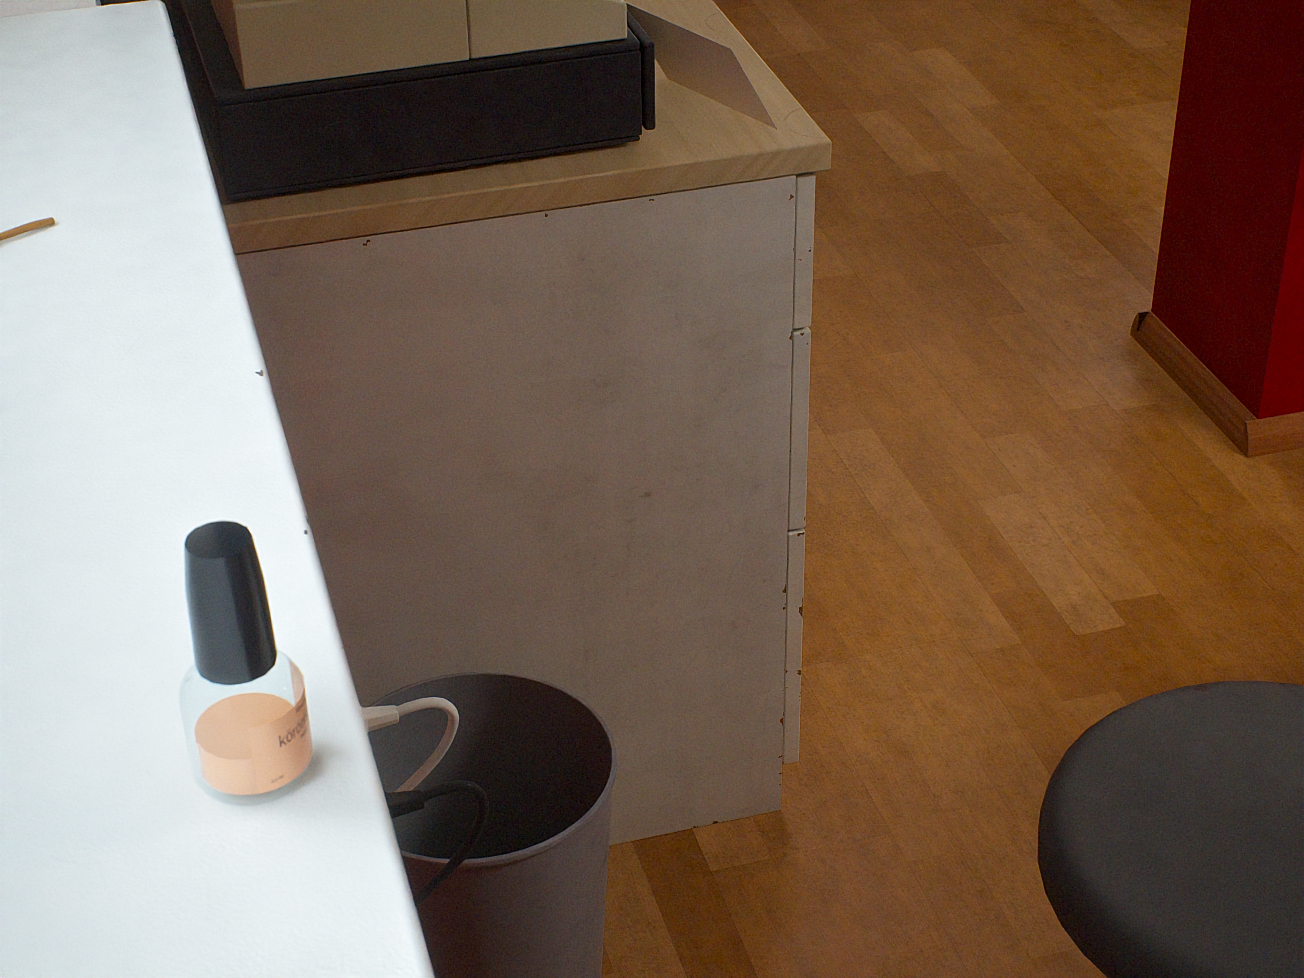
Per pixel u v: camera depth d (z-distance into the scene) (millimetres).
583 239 1862
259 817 531
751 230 1904
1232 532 2699
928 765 2349
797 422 2034
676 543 2066
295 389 1863
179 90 896
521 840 2121
